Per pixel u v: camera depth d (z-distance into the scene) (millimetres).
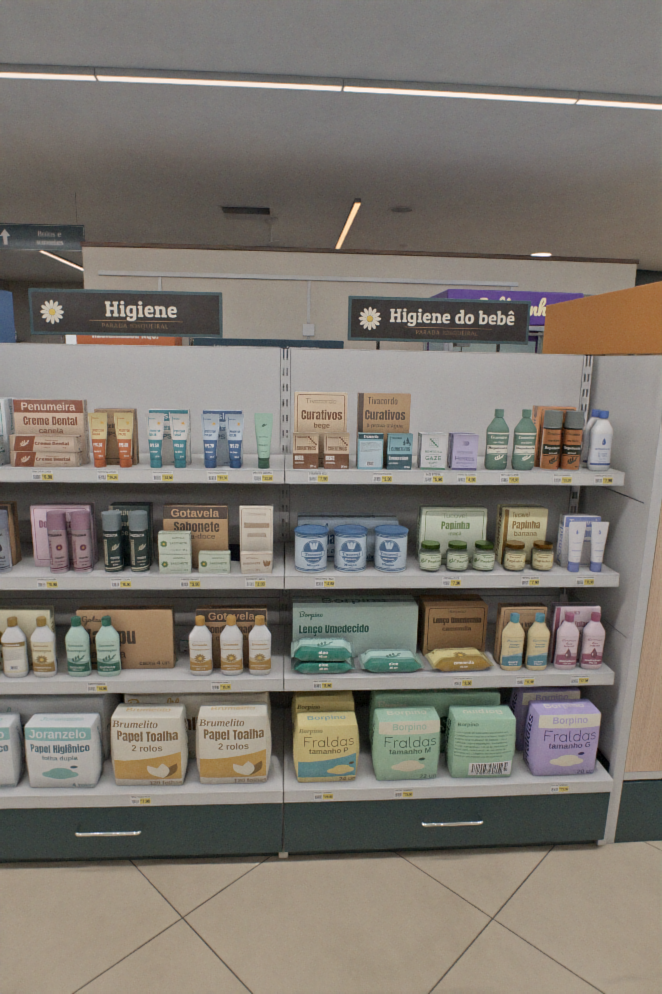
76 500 2058
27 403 1754
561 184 4381
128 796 1789
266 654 1822
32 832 1797
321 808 1842
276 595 2173
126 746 1782
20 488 2037
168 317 1977
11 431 1796
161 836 1827
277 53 2586
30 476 1727
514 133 3434
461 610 1950
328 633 1934
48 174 4366
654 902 1758
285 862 1886
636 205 4890
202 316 1983
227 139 3624
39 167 4204
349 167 4112
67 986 1488
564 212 5181
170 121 3357
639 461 1832
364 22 2333
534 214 5279
